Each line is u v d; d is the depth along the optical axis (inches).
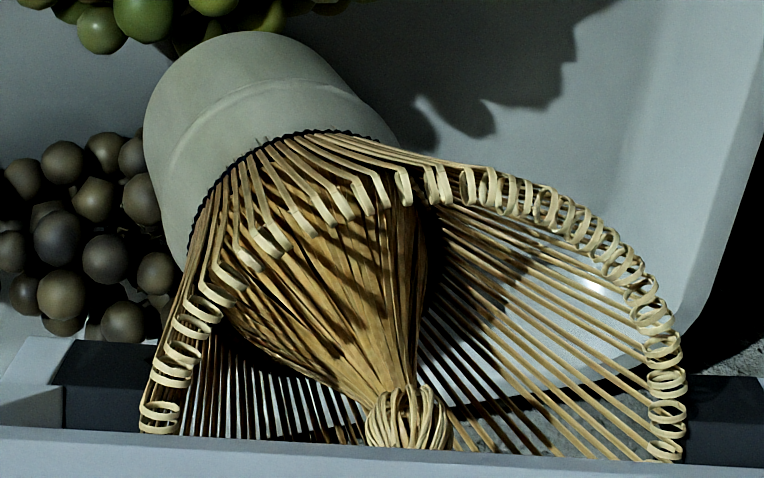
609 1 19.89
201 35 15.88
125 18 15.26
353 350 7.10
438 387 22.12
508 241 7.77
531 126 21.09
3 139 18.97
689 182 21.07
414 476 5.22
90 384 6.82
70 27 18.08
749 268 26.77
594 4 19.86
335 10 16.71
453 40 19.69
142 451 5.27
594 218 6.47
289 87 9.00
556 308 7.58
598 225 6.43
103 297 18.91
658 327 6.57
